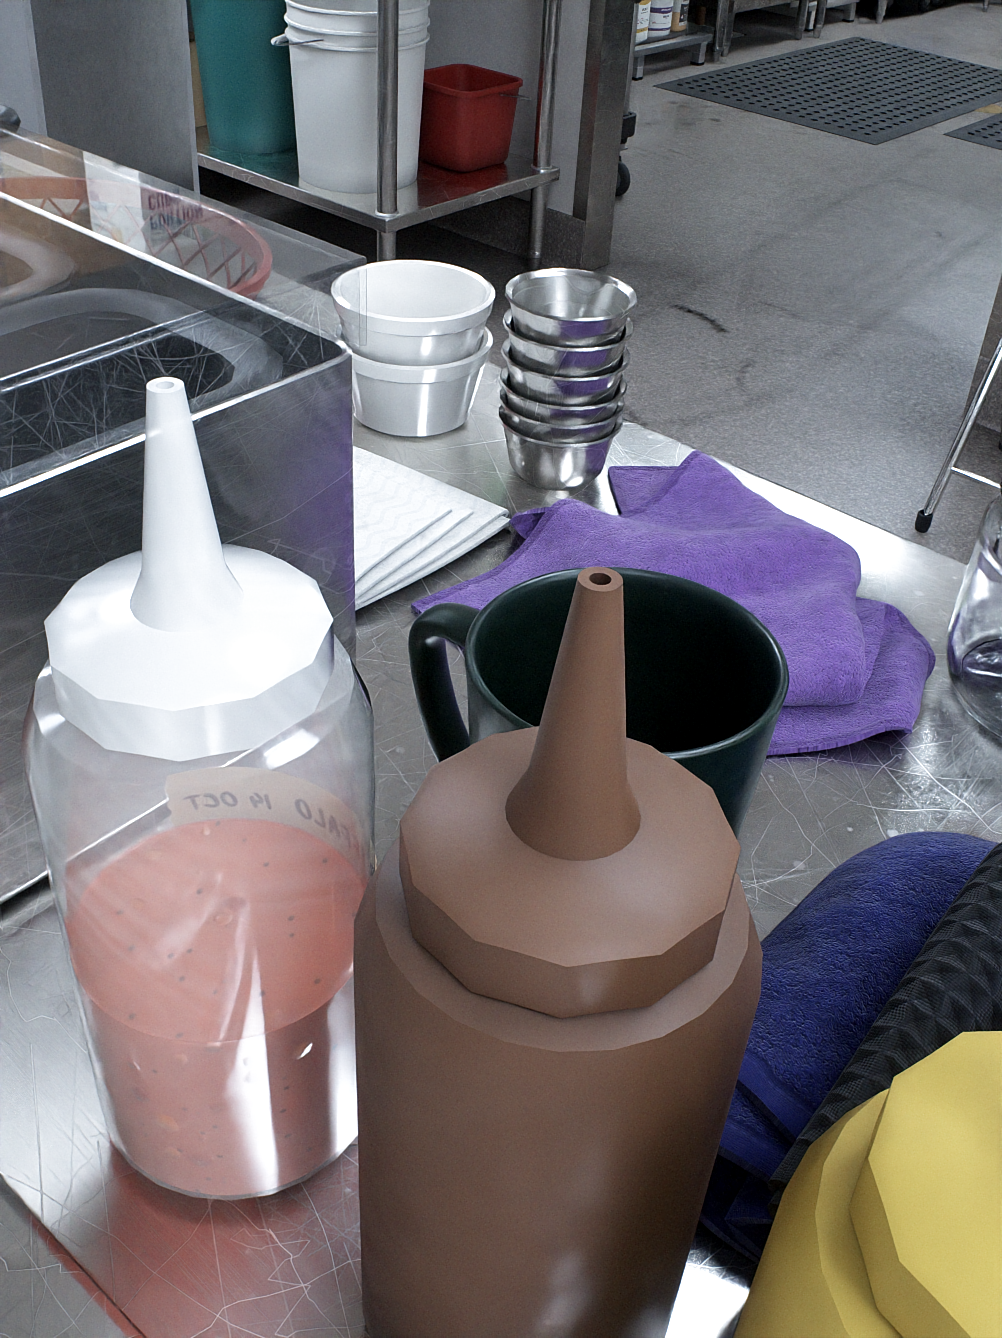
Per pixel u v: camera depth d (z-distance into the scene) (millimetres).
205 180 3640
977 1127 173
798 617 504
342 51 2648
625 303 586
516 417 596
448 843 212
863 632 519
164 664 244
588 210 3111
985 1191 166
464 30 3116
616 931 200
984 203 3860
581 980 200
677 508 602
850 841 443
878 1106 197
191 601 249
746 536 542
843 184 3919
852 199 3807
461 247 3313
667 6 4830
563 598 397
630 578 397
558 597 396
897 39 5681
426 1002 210
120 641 248
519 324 576
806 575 535
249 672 245
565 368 574
